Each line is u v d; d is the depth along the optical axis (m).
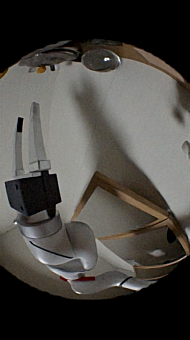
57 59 0.066
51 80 0.261
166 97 0.100
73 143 0.361
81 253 0.111
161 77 0.074
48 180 0.124
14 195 0.097
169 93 0.088
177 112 0.099
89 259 0.121
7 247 0.581
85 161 0.353
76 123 0.306
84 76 0.194
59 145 0.445
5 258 0.369
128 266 0.533
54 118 0.390
